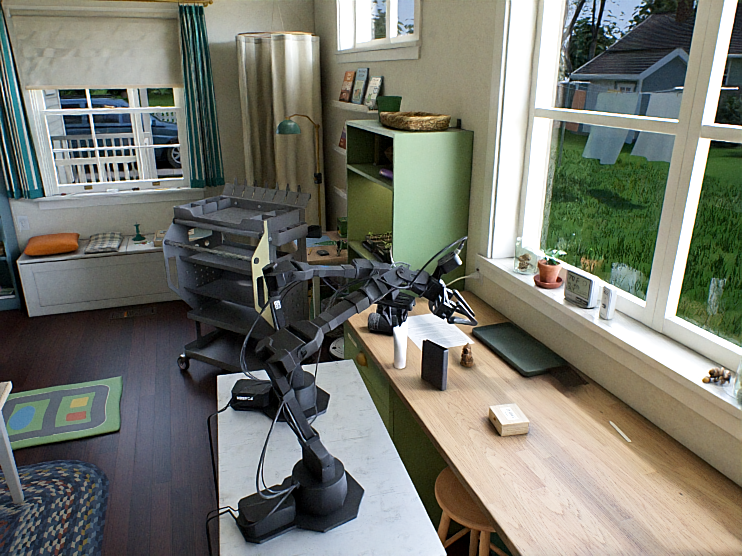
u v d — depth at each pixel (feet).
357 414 5.528
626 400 5.552
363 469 4.761
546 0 6.615
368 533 4.097
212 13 14.423
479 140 7.694
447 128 8.148
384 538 4.052
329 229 16.214
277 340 3.842
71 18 13.408
